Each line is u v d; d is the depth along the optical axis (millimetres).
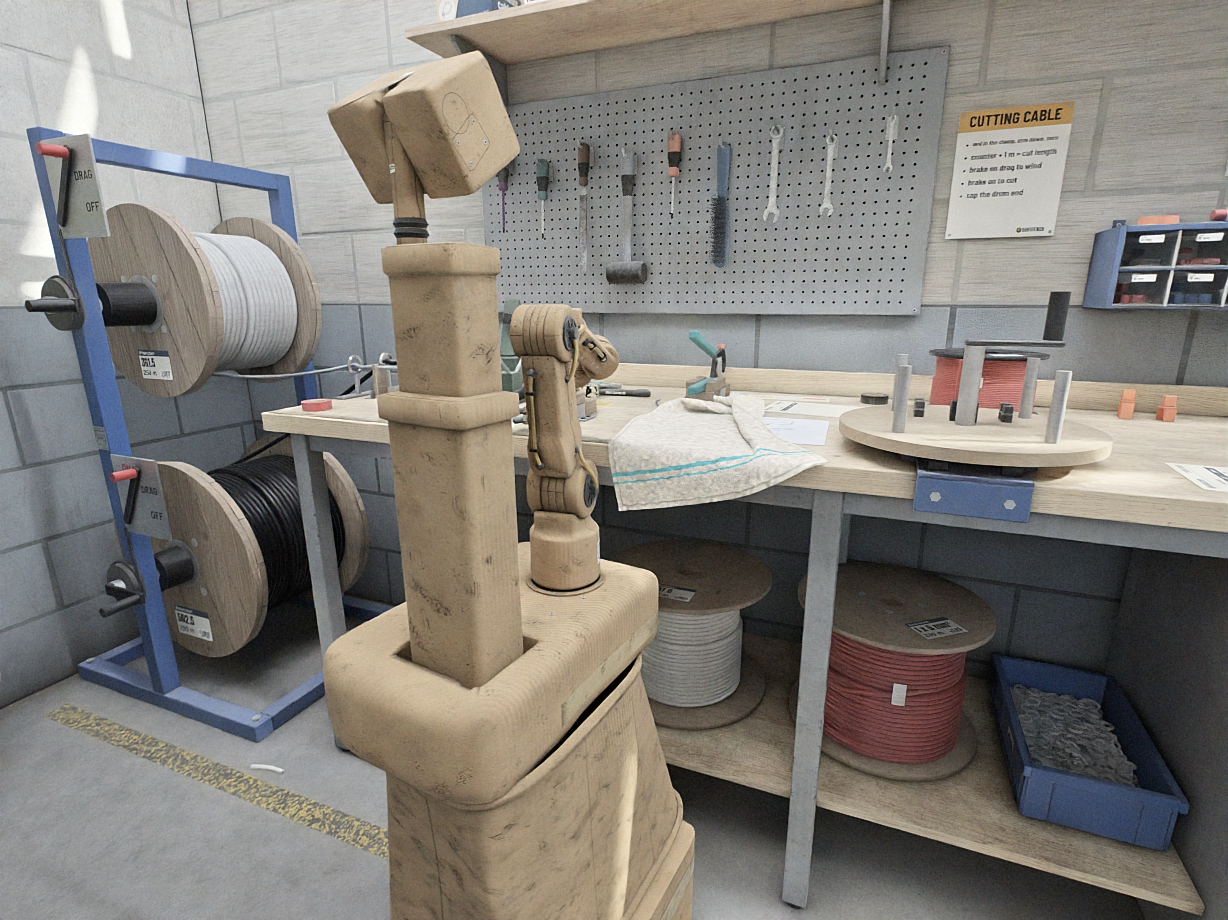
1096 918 1187
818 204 1494
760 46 1476
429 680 720
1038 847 1106
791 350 1614
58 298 1429
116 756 1615
